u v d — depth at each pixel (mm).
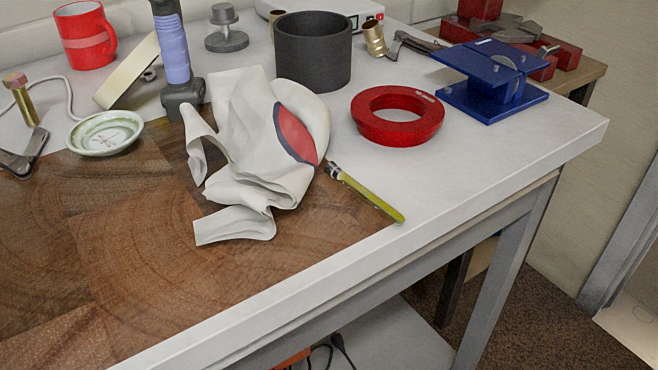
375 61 747
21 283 392
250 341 390
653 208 1113
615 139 1150
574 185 1309
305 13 689
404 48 789
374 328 1159
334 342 1103
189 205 474
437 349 1111
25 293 384
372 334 1146
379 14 828
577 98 1089
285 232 443
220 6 759
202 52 781
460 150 550
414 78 699
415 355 1099
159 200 480
